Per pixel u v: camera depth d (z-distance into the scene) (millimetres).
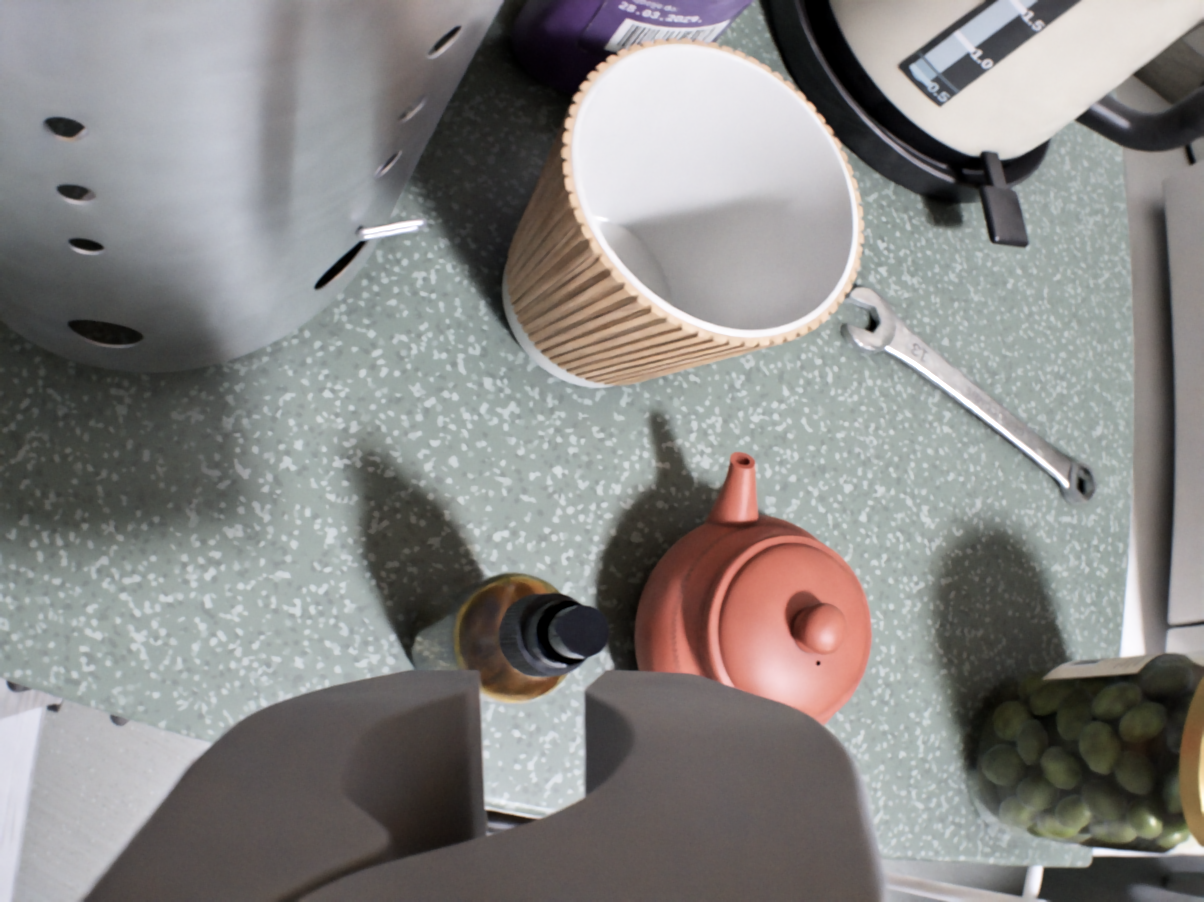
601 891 75
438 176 392
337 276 338
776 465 421
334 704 121
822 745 105
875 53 436
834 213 328
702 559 354
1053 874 1542
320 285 365
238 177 210
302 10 156
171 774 1091
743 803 91
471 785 139
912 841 409
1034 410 488
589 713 134
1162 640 567
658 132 355
